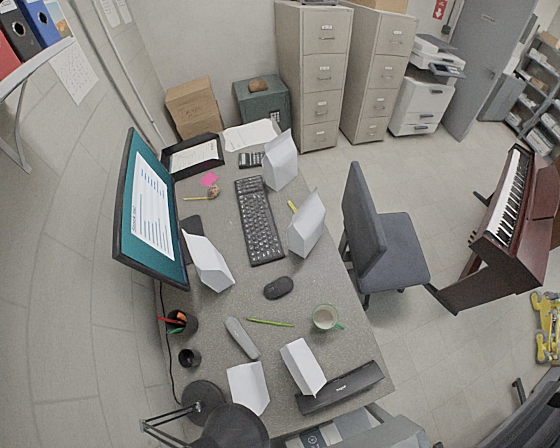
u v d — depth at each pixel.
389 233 1.190
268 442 0.297
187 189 0.963
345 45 1.145
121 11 0.628
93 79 0.524
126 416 0.412
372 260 0.728
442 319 1.425
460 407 1.149
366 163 2.032
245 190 0.923
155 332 0.748
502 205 0.990
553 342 1.163
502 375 1.211
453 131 2.294
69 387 0.284
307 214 0.673
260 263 0.800
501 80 1.880
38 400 0.191
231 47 1.378
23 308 0.234
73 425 0.242
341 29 1.028
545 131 2.202
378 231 0.665
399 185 1.926
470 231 1.738
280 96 1.593
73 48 0.358
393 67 1.353
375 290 1.074
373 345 0.693
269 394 0.627
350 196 0.852
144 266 0.446
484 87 1.576
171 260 0.595
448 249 1.659
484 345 1.325
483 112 2.441
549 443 0.544
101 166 0.618
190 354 0.668
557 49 1.182
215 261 0.653
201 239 0.665
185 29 1.086
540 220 0.855
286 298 0.760
